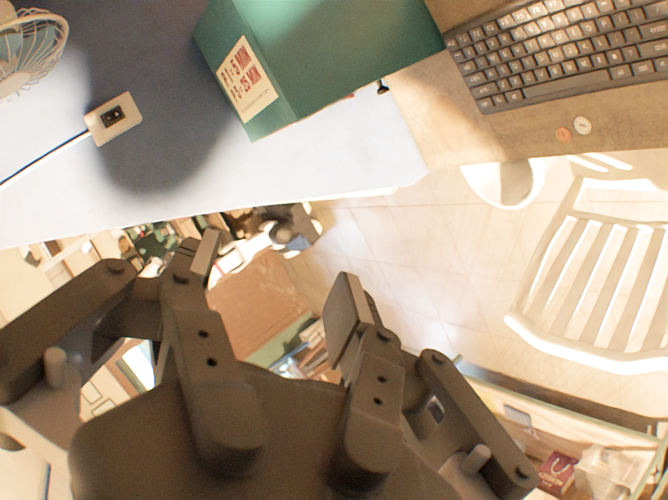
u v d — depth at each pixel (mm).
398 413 92
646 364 466
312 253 3648
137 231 3709
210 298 4135
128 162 529
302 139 650
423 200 2068
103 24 491
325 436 86
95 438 61
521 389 2255
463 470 97
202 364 83
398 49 528
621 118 415
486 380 2528
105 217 518
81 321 84
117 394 3674
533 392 2169
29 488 1777
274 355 4469
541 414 1909
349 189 694
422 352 131
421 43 547
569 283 1565
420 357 130
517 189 1278
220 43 500
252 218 3666
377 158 718
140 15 516
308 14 464
